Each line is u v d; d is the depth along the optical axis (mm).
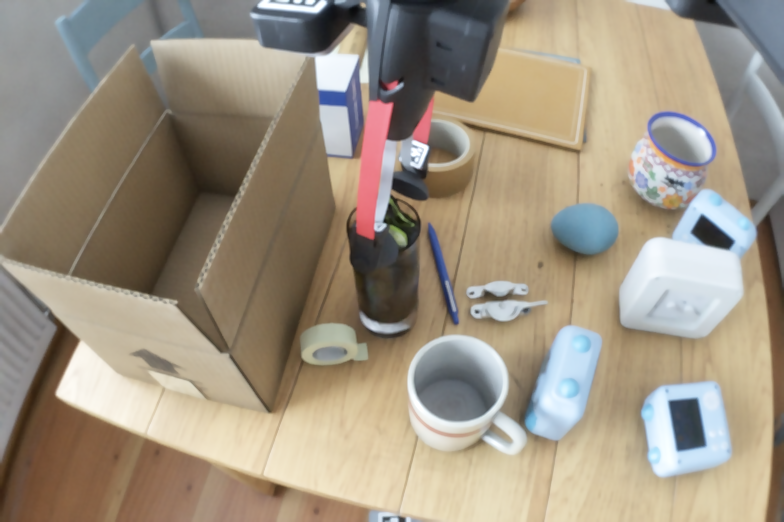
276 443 496
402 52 258
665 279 466
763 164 1397
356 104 686
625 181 674
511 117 737
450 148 707
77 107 1311
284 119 422
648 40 878
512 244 622
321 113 652
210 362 419
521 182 677
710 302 492
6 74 1010
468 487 466
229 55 501
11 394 1088
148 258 580
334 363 541
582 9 937
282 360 528
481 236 630
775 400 1182
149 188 562
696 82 806
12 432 1181
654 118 601
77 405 521
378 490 468
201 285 322
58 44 1164
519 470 472
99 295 339
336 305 584
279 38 284
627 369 524
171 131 586
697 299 489
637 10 948
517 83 782
